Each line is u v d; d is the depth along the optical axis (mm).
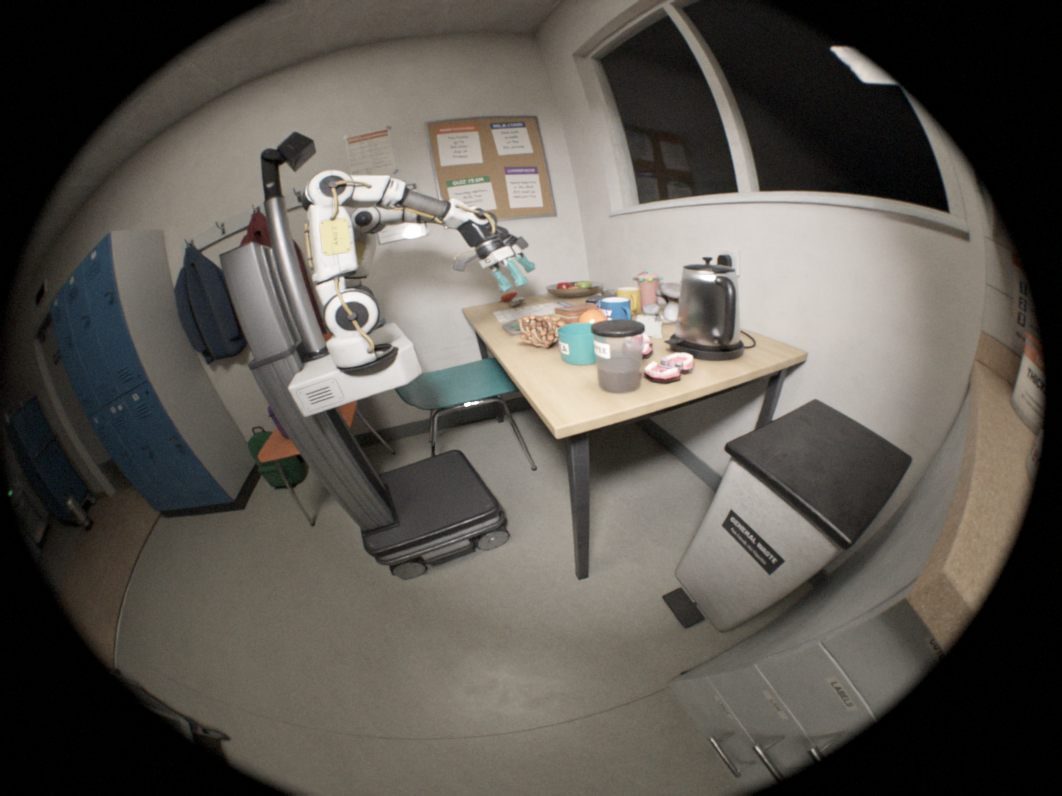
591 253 1458
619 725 345
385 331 784
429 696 478
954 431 165
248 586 784
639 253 1107
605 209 1177
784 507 365
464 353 1622
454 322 1527
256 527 1119
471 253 1376
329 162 943
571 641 643
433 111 928
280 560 946
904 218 184
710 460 1077
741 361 565
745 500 457
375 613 760
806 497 322
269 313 512
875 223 261
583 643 630
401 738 312
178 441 925
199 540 975
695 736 235
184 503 1065
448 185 1163
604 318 779
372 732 314
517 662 594
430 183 1146
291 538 1070
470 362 1656
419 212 535
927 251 169
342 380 546
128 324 622
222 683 282
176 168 559
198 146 550
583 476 573
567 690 488
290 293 569
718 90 383
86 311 430
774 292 617
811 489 331
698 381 516
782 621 345
